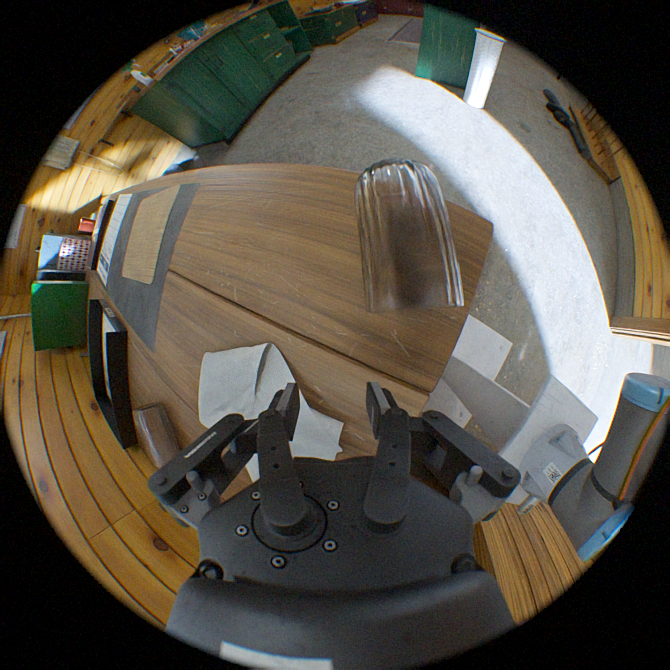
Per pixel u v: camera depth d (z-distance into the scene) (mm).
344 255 170
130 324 276
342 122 824
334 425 173
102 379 359
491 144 627
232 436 79
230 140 990
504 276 738
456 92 583
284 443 69
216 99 583
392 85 691
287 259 183
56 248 293
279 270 186
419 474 740
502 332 765
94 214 466
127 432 301
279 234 183
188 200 213
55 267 326
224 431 78
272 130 931
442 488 667
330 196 168
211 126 743
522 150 564
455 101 611
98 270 353
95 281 369
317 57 739
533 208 631
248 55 395
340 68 734
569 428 154
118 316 297
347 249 169
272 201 182
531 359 728
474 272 145
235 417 87
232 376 187
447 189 756
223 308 206
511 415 288
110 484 189
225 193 196
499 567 141
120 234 290
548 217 607
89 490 127
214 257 205
